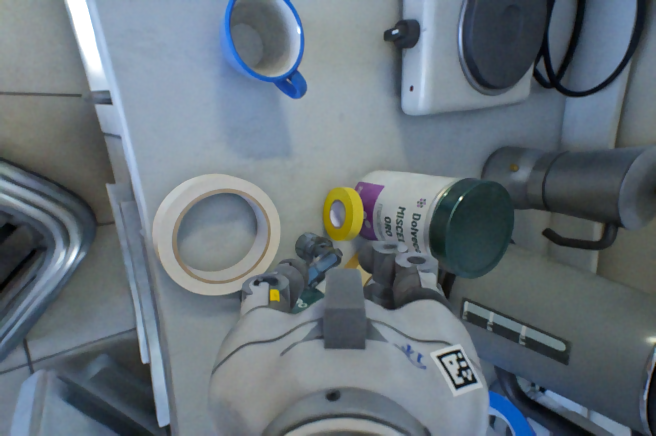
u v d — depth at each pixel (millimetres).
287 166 376
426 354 145
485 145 524
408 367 135
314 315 152
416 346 147
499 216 339
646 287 583
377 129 425
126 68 295
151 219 321
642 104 548
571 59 577
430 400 132
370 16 393
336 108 392
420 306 161
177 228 308
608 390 378
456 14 385
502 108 526
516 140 555
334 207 396
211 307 363
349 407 110
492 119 520
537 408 509
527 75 458
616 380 372
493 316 449
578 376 394
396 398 124
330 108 389
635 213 416
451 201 312
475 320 466
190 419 375
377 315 152
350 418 109
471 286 475
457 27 389
